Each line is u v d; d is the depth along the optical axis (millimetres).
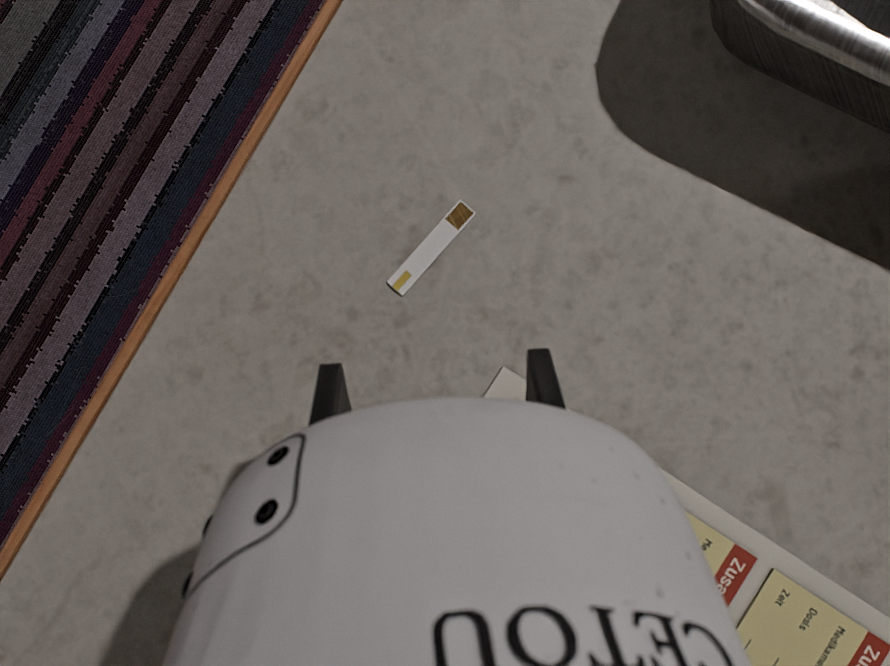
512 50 175
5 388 912
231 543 79
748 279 171
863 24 174
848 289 171
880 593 166
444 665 57
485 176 173
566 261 172
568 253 172
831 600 165
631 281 171
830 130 173
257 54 939
